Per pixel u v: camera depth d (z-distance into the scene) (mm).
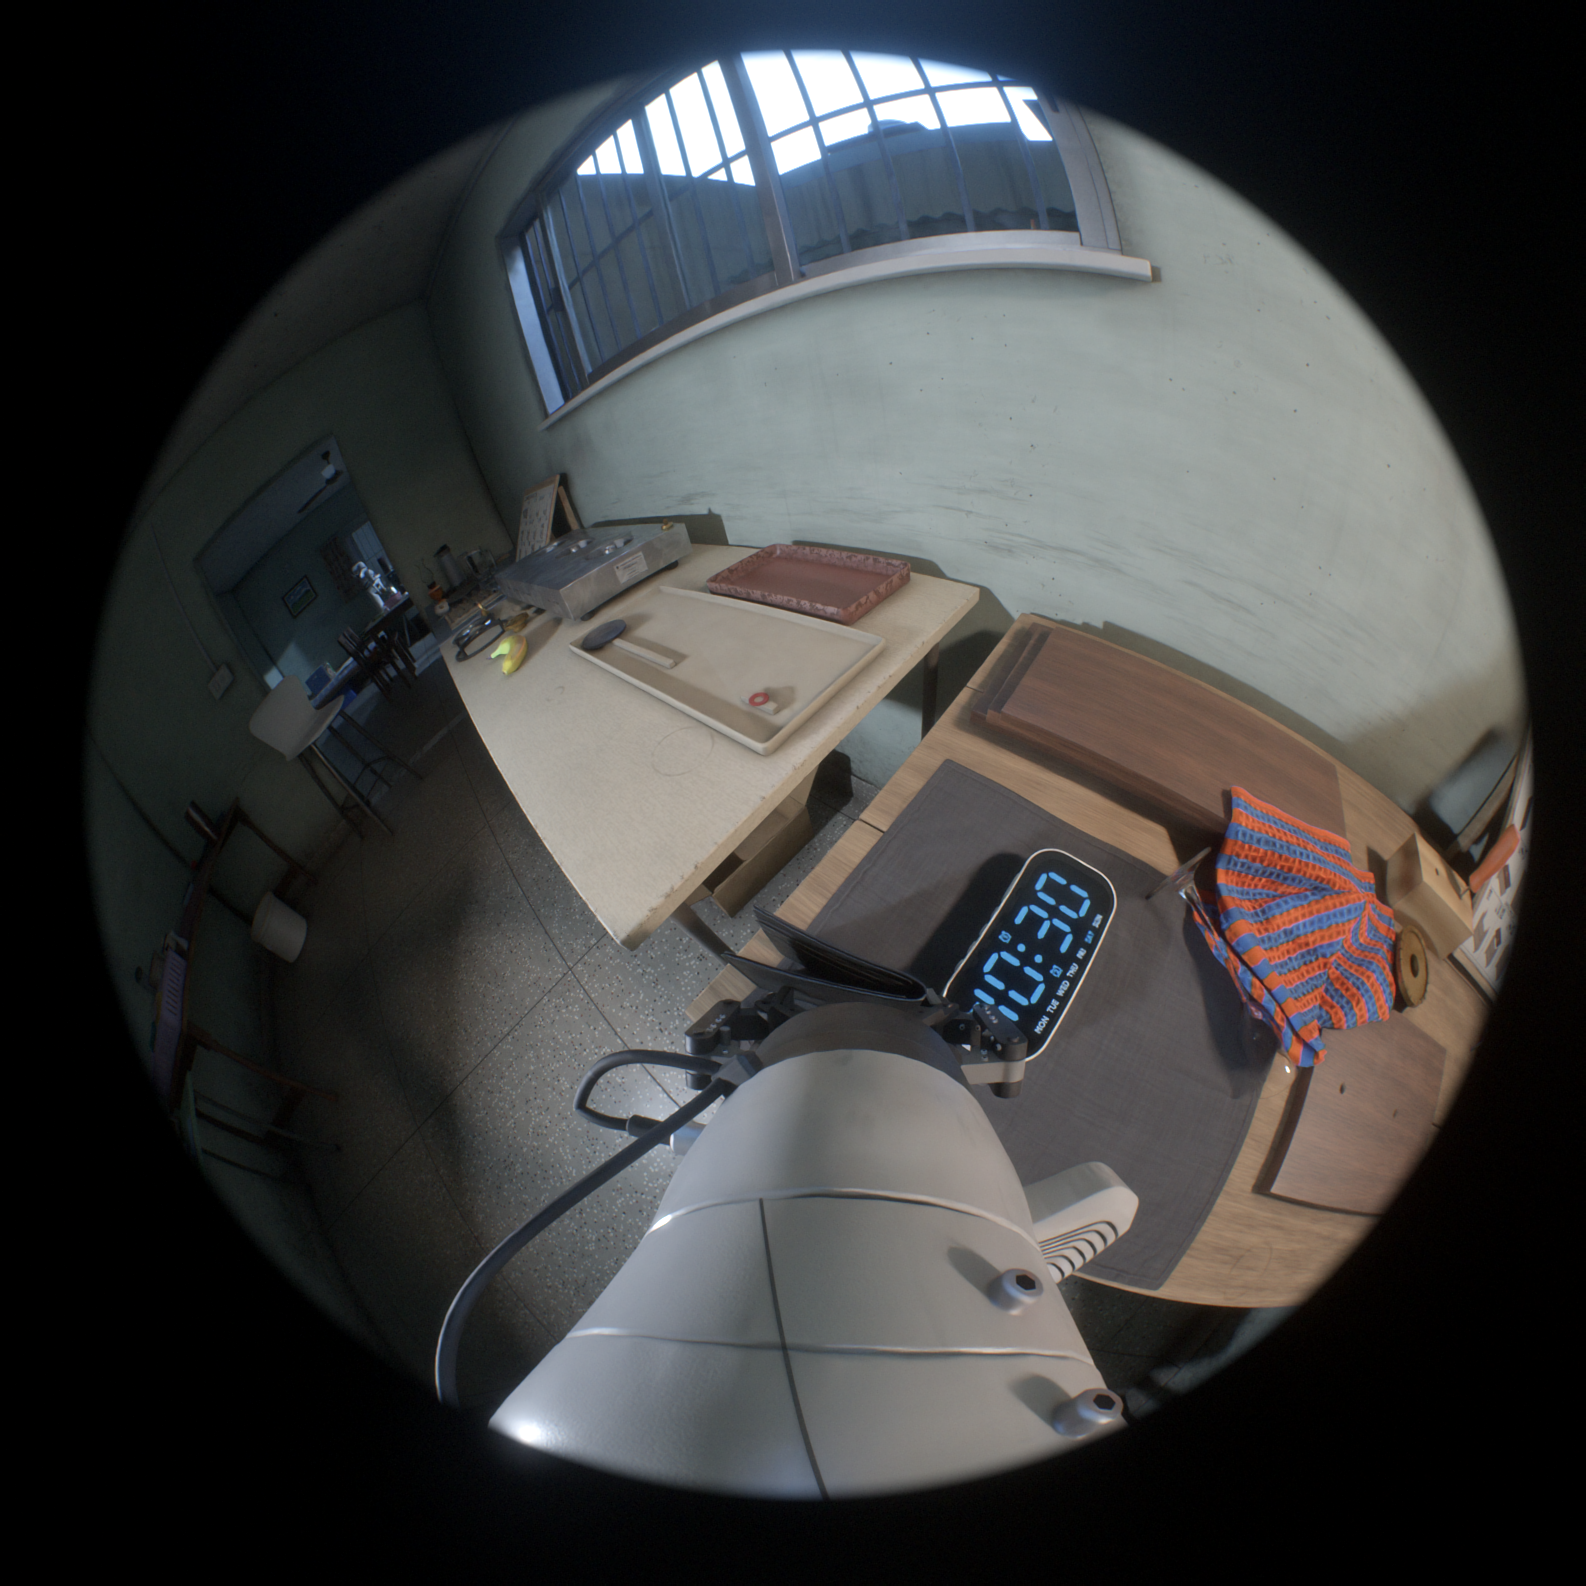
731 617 609
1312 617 244
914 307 319
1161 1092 172
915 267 253
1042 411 345
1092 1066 201
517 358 758
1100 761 314
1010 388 346
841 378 462
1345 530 147
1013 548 513
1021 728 358
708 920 1114
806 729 425
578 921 1160
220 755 799
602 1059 92
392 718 2615
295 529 2140
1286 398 114
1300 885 191
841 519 670
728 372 546
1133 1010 217
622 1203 615
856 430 522
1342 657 228
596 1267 477
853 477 592
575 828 389
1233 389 160
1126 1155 152
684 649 569
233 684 805
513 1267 422
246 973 789
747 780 393
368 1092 720
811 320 400
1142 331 186
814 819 1282
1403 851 137
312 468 1403
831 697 446
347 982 1032
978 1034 173
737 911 1113
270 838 1194
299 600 2639
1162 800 286
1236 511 258
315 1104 601
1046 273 194
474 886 1303
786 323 420
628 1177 665
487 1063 859
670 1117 77
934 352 361
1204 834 286
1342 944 153
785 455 632
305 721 1274
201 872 553
